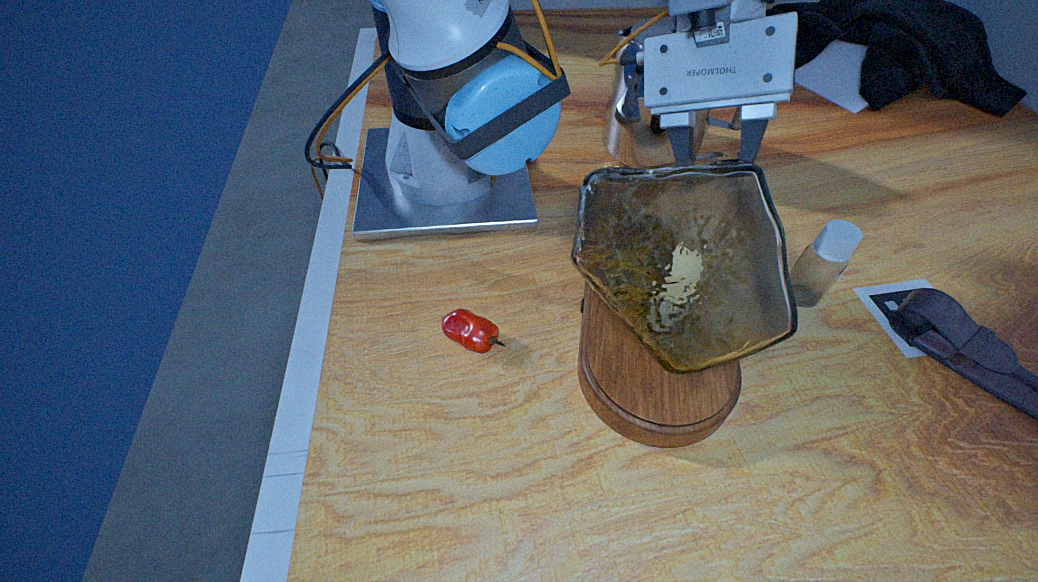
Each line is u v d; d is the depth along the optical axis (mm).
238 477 1095
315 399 405
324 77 2242
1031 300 483
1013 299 483
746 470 370
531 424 391
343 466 367
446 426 388
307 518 343
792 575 326
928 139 661
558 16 896
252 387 1237
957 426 396
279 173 1789
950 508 355
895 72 709
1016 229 549
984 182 603
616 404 371
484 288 480
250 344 1318
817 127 675
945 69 714
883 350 442
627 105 554
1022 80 722
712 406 370
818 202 572
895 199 579
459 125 345
